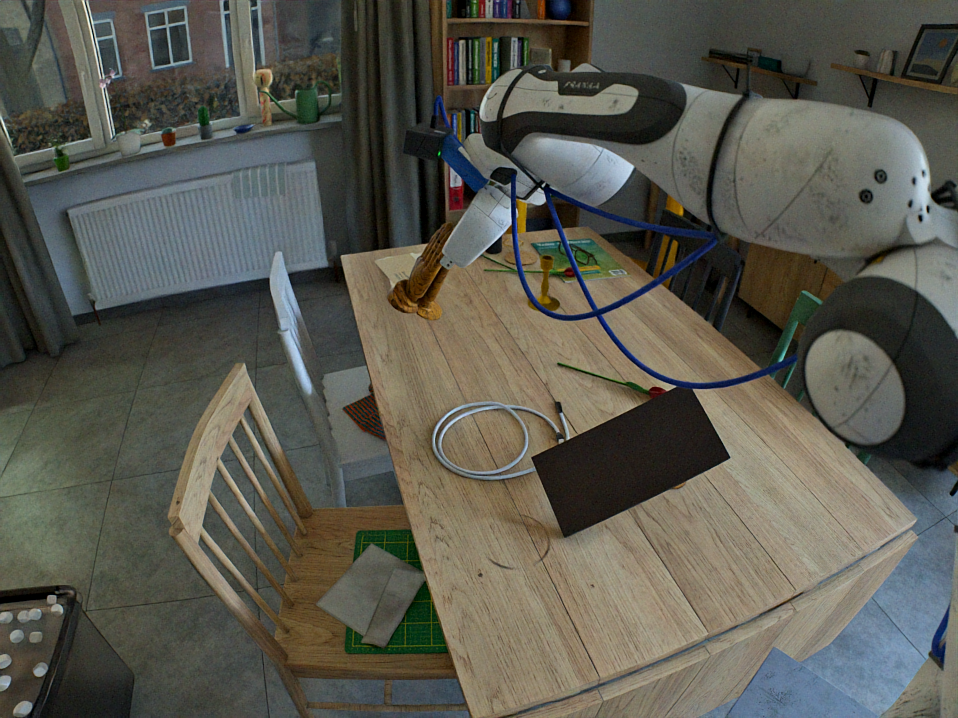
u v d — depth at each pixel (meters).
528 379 1.160
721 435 1.011
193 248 2.763
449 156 0.678
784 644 0.822
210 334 2.724
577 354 1.237
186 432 2.099
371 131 2.578
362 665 0.922
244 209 2.744
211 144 2.458
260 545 1.666
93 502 1.749
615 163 0.541
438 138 0.649
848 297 0.256
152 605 1.434
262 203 2.760
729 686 0.857
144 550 1.602
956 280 0.236
